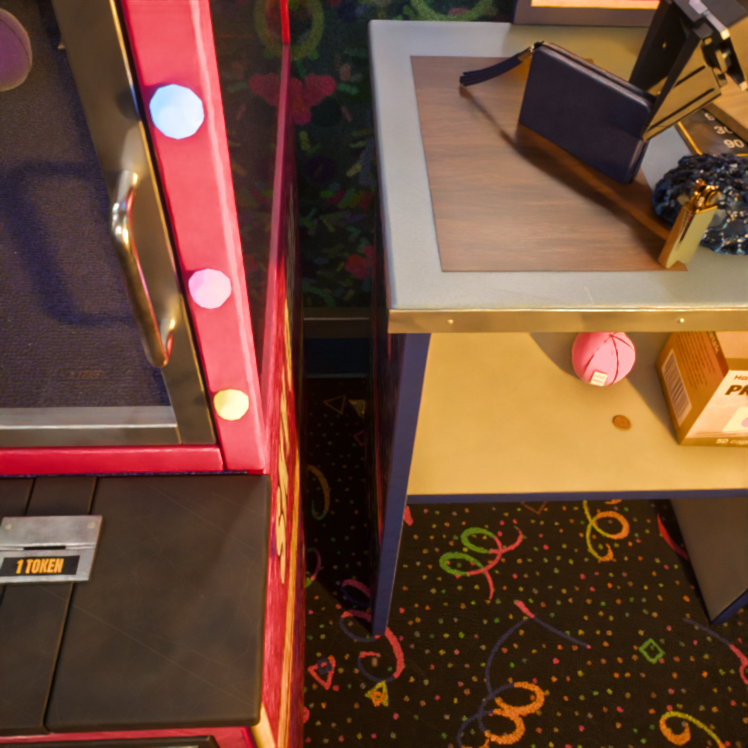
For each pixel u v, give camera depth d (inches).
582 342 41.49
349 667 50.82
